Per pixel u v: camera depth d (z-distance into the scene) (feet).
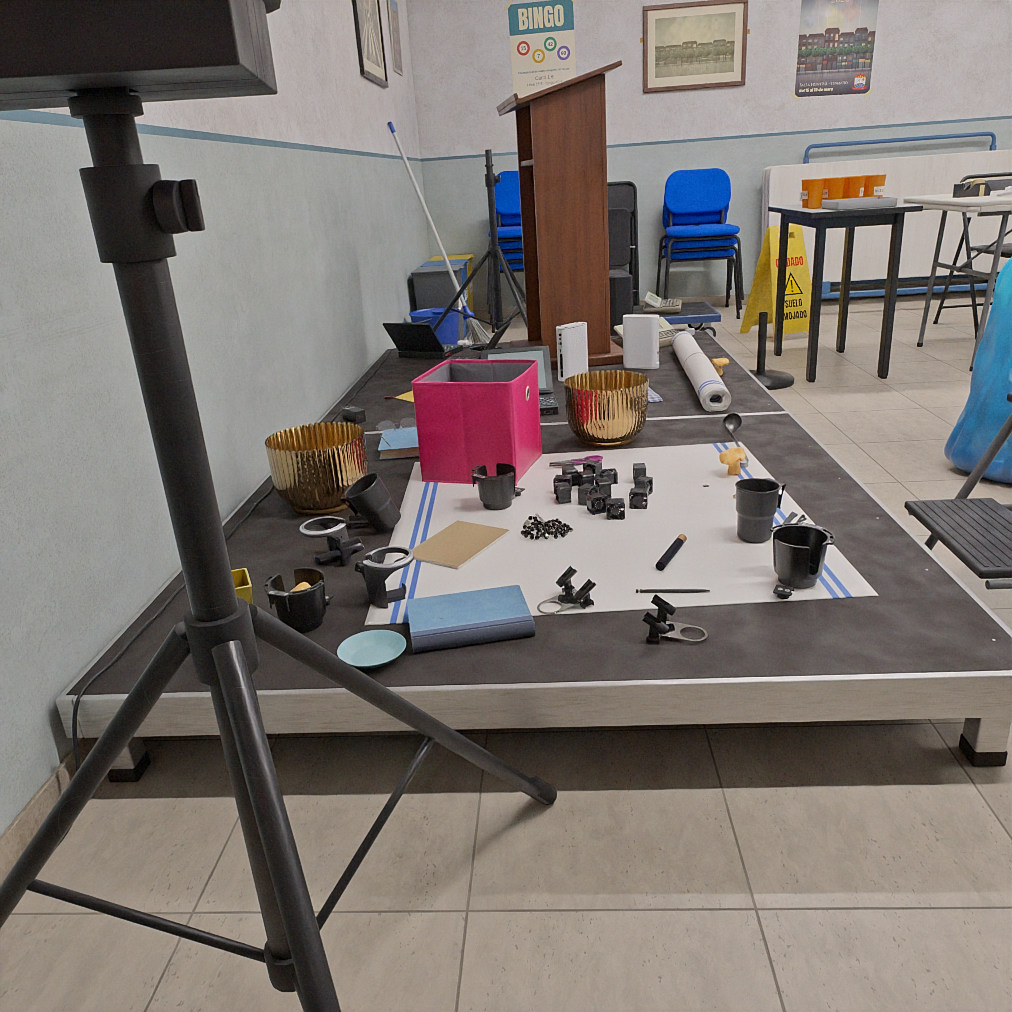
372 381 11.406
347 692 4.412
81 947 3.785
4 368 4.330
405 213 16.428
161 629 5.185
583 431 7.931
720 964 3.491
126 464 5.503
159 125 6.178
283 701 4.452
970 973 3.379
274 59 8.871
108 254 1.963
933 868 3.883
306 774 4.806
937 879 3.823
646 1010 3.322
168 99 2.146
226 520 6.871
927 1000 3.284
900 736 4.772
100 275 5.285
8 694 4.255
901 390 11.630
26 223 4.563
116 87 1.876
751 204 18.668
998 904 3.676
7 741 4.232
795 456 7.405
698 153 18.341
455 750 3.563
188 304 6.535
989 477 8.168
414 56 17.932
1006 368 7.859
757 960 3.497
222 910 3.929
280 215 8.845
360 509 6.246
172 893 4.045
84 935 3.846
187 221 1.990
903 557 5.432
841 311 13.861
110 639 5.222
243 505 7.168
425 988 3.478
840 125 17.993
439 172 18.763
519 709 4.392
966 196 12.221
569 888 3.915
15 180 4.484
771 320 16.261
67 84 1.764
